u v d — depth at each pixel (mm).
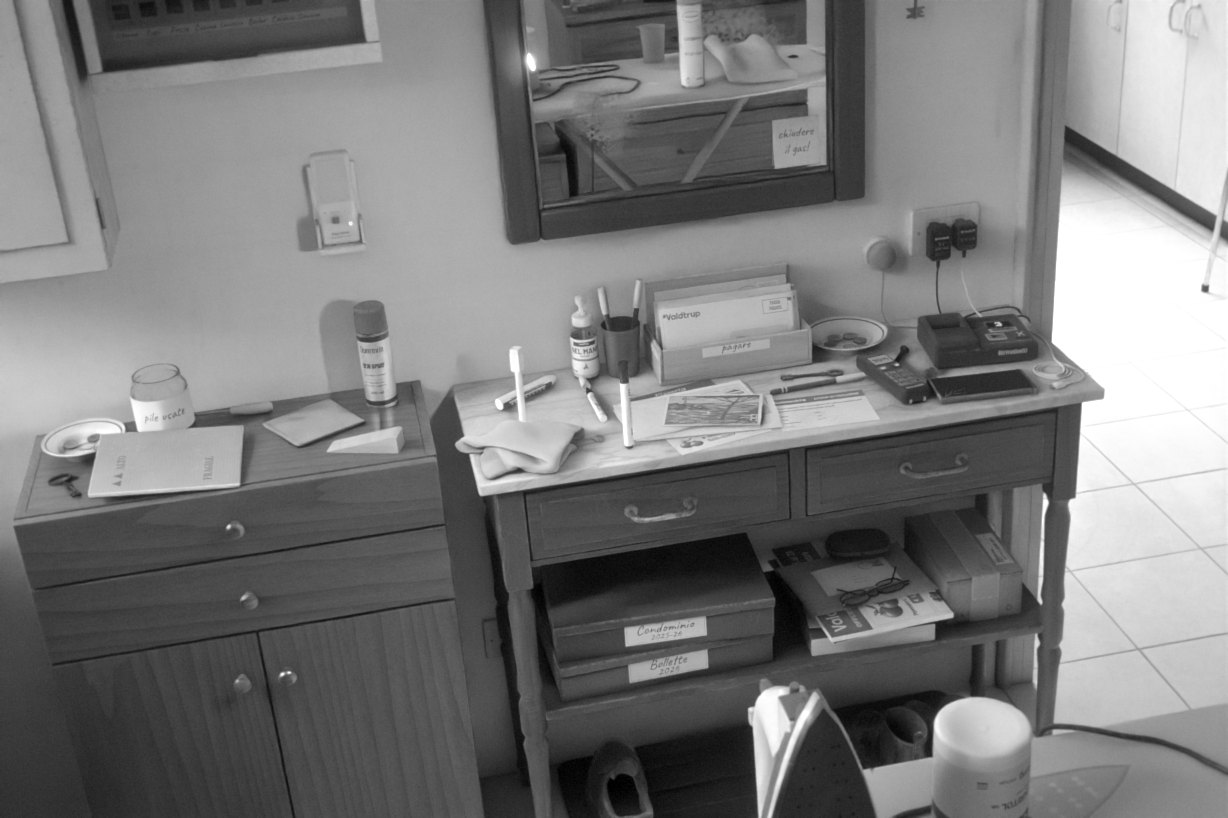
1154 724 1564
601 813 2789
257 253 2462
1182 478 3770
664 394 2524
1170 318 4583
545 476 2315
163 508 2285
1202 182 5049
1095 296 4760
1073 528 3605
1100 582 3404
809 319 2696
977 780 1321
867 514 2887
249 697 2446
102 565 2305
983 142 2621
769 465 2406
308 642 2426
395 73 2387
